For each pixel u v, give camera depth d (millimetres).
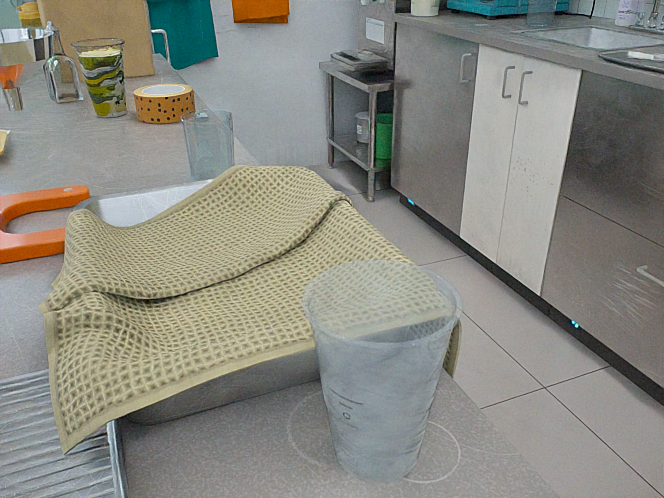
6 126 1116
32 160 946
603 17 2423
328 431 427
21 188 842
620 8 2181
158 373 385
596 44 2162
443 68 2341
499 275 2349
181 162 932
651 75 1469
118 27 1429
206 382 427
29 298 587
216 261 568
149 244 610
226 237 623
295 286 540
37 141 1033
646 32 2050
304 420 437
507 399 1754
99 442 415
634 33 2024
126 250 578
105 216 646
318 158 3527
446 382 473
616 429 1645
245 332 477
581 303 1875
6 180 870
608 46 2115
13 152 982
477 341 2003
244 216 669
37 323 549
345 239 569
